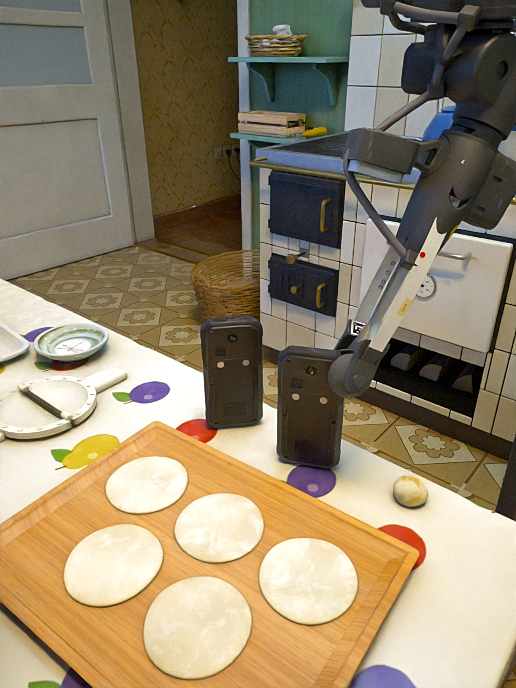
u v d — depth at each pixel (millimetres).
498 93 400
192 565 428
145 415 616
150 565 426
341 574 418
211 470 525
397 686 355
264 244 1949
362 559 433
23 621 383
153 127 3608
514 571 432
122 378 678
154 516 473
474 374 1782
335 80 2231
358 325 499
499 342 1519
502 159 418
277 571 420
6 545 448
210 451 540
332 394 490
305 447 525
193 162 3965
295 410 507
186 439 557
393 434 1803
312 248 1817
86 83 3014
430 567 435
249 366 558
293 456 534
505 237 1410
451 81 408
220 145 4122
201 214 4163
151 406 632
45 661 371
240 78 2534
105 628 383
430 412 1802
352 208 1663
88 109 3055
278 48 2185
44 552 441
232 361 552
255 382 569
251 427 596
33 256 3085
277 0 2292
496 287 1434
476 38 394
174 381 680
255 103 2549
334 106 2296
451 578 426
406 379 1862
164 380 682
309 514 473
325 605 395
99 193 3284
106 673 354
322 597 400
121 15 3075
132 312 2660
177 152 3824
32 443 574
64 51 2882
